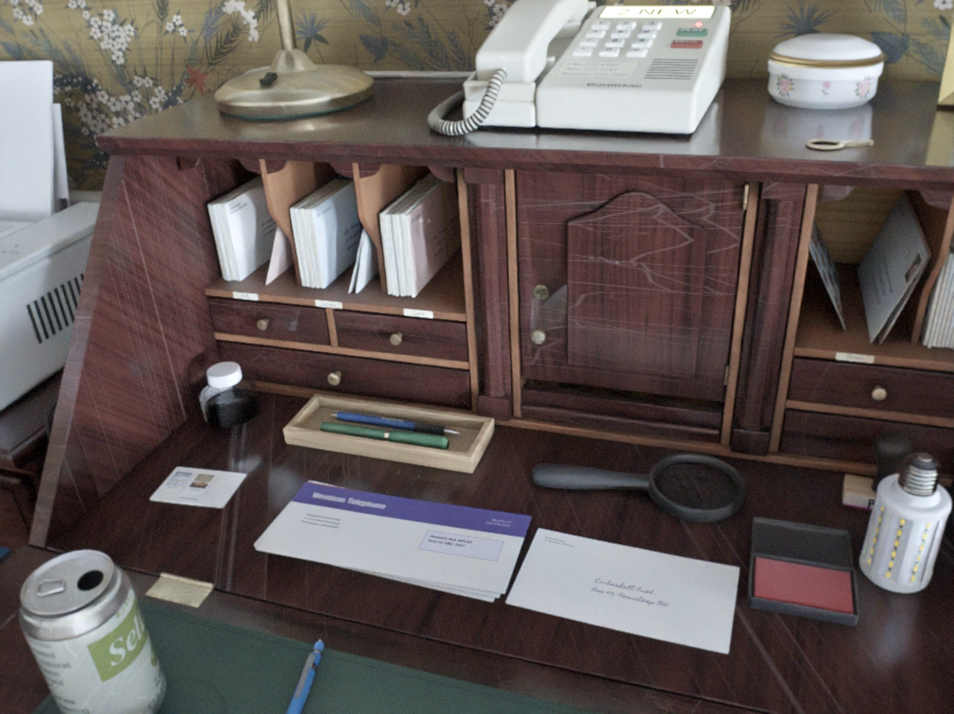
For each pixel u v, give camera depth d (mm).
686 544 672
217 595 648
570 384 868
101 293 740
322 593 645
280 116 760
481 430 801
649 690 550
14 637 618
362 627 612
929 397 689
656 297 720
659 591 627
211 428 861
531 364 799
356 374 874
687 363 741
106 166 1157
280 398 907
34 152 1058
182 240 841
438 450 775
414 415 841
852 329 728
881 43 787
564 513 714
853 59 661
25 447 854
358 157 671
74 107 1125
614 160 603
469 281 776
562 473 736
